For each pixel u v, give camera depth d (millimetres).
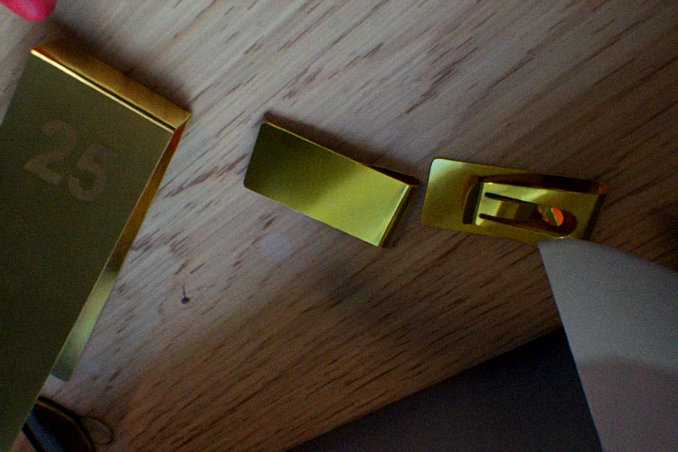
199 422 271
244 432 270
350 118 181
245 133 189
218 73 180
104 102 170
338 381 243
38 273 187
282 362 242
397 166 187
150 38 177
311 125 184
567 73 164
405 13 162
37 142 174
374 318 222
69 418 278
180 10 171
